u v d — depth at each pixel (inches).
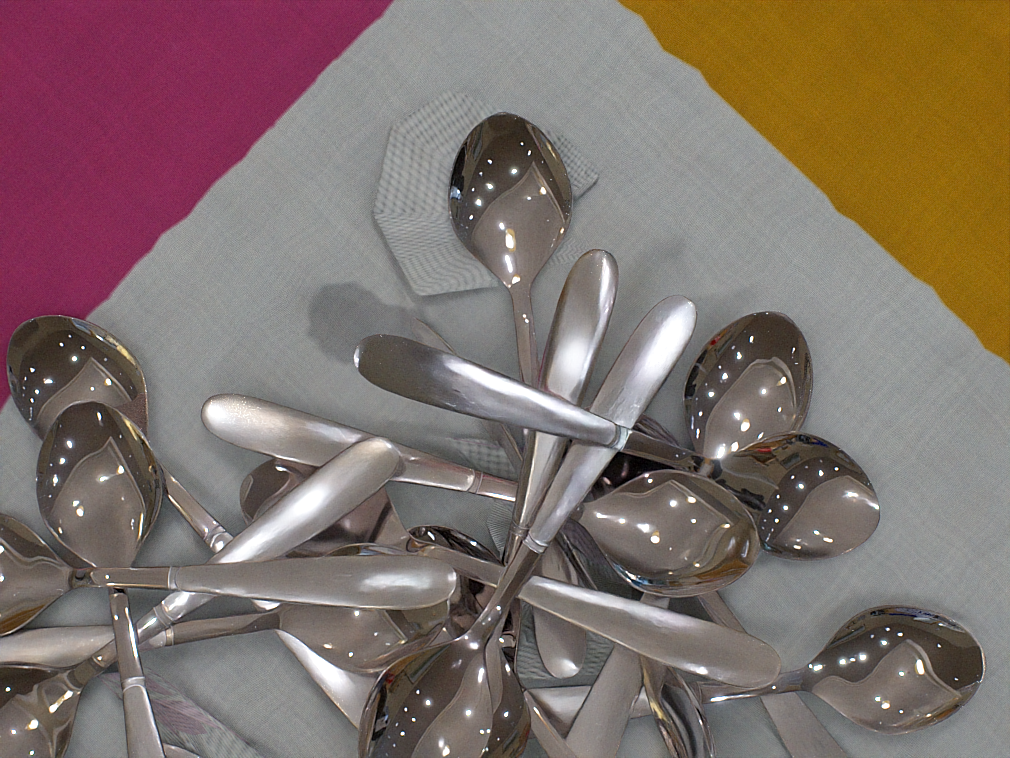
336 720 23.77
